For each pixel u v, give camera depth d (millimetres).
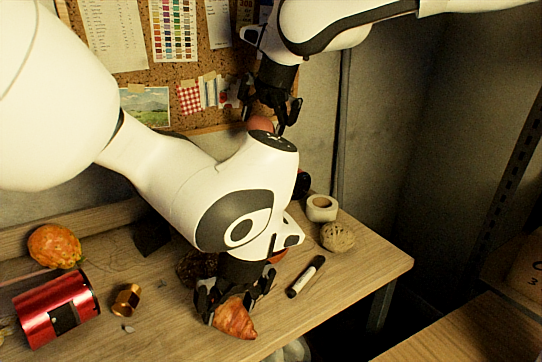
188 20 731
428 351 688
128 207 825
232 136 929
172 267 715
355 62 1077
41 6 179
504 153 1189
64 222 753
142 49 704
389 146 1382
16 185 189
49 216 743
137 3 665
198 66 785
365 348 922
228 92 854
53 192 732
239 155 394
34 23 165
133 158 376
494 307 794
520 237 1090
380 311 837
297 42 481
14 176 180
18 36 156
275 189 416
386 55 1145
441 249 1491
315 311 628
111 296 643
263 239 460
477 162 1274
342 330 1457
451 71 1275
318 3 446
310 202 887
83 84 185
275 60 630
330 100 1084
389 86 1222
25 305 513
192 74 785
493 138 1207
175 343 562
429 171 1449
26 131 166
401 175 1533
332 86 1064
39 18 169
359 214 1472
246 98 732
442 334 724
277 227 467
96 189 781
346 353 1463
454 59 1255
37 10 172
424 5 392
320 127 1110
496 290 888
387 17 423
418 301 1657
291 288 654
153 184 390
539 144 1099
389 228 1682
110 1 639
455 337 719
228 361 538
